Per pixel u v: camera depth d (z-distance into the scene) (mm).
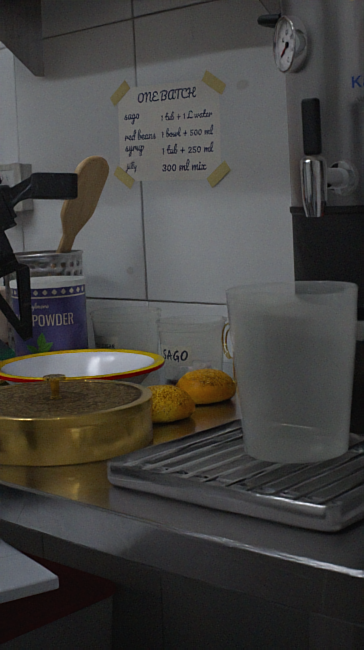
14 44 1654
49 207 1726
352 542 679
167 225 1533
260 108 1390
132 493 830
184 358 1300
